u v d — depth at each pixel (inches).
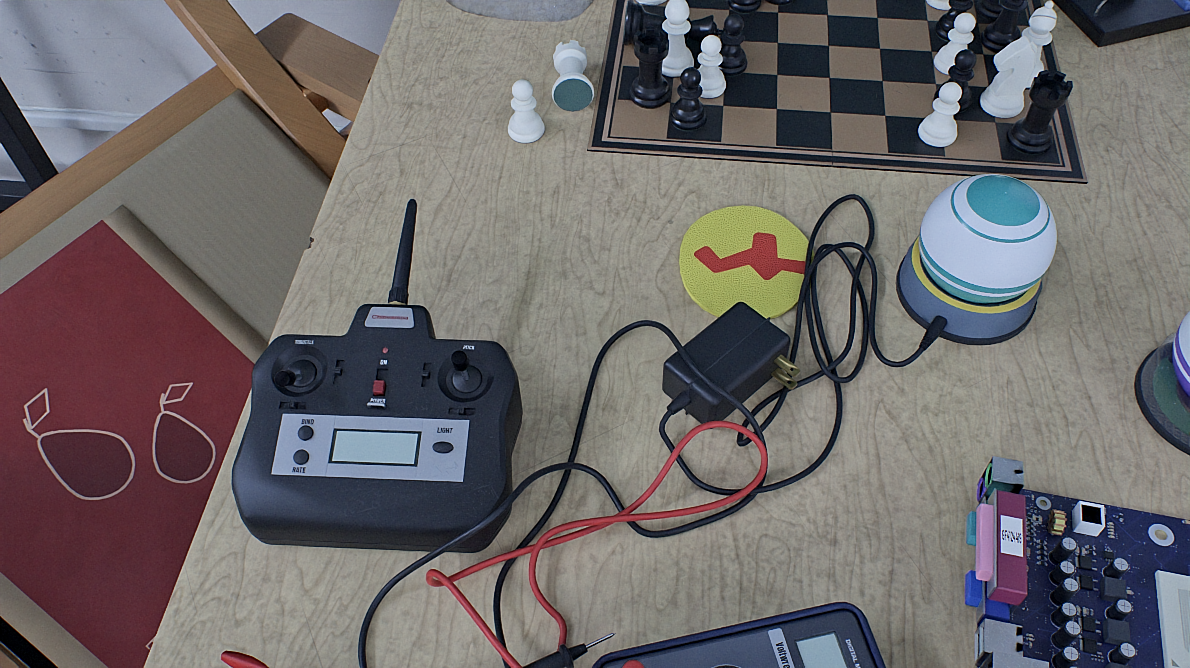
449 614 19.91
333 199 26.85
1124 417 22.34
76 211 35.12
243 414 22.82
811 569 20.34
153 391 34.58
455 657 19.40
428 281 25.08
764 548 20.63
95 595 32.09
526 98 27.06
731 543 20.71
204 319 35.93
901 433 22.20
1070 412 22.44
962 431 22.20
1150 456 21.74
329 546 20.63
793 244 25.43
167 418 34.51
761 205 26.43
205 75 38.69
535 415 22.66
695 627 19.66
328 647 19.56
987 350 23.50
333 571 20.50
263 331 36.69
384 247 25.79
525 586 20.23
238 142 38.22
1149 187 26.55
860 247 25.04
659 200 26.61
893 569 20.30
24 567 31.62
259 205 37.93
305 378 21.26
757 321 22.64
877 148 27.51
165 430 34.37
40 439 32.79
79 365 33.86
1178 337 21.30
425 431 20.58
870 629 18.29
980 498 20.99
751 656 18.04
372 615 19.83
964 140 27.64
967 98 28.06
